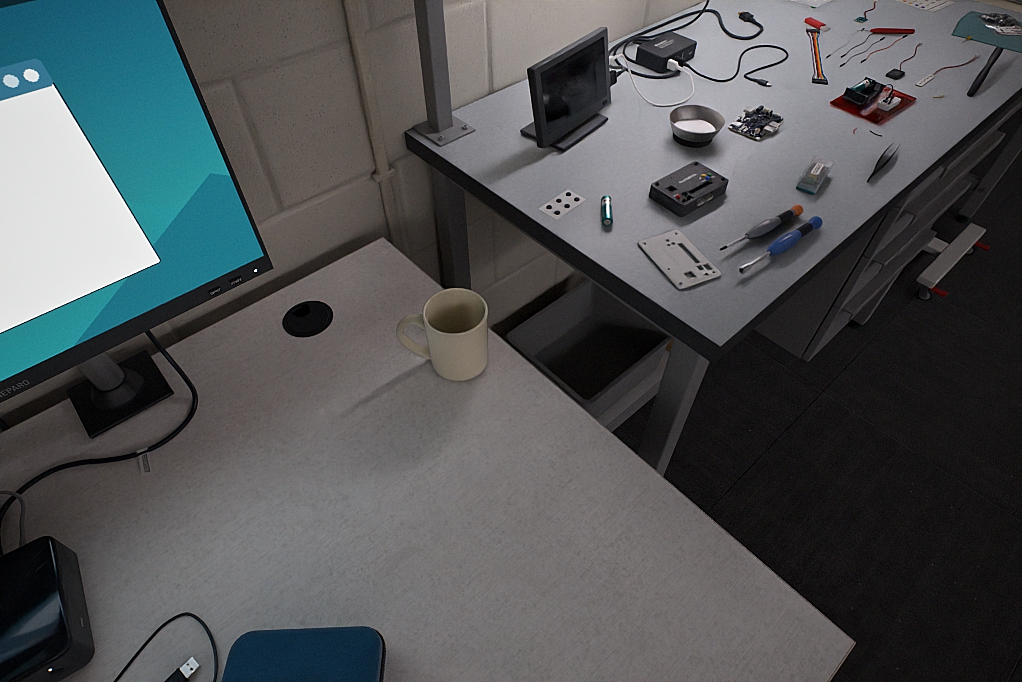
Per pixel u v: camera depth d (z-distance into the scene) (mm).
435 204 1052
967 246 1912
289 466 688
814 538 1386
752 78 1040
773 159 883
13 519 648
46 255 475
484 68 978
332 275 898
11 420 782
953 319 1833
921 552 1364
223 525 642
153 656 560
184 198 522
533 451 700
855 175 856
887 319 1834
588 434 715
